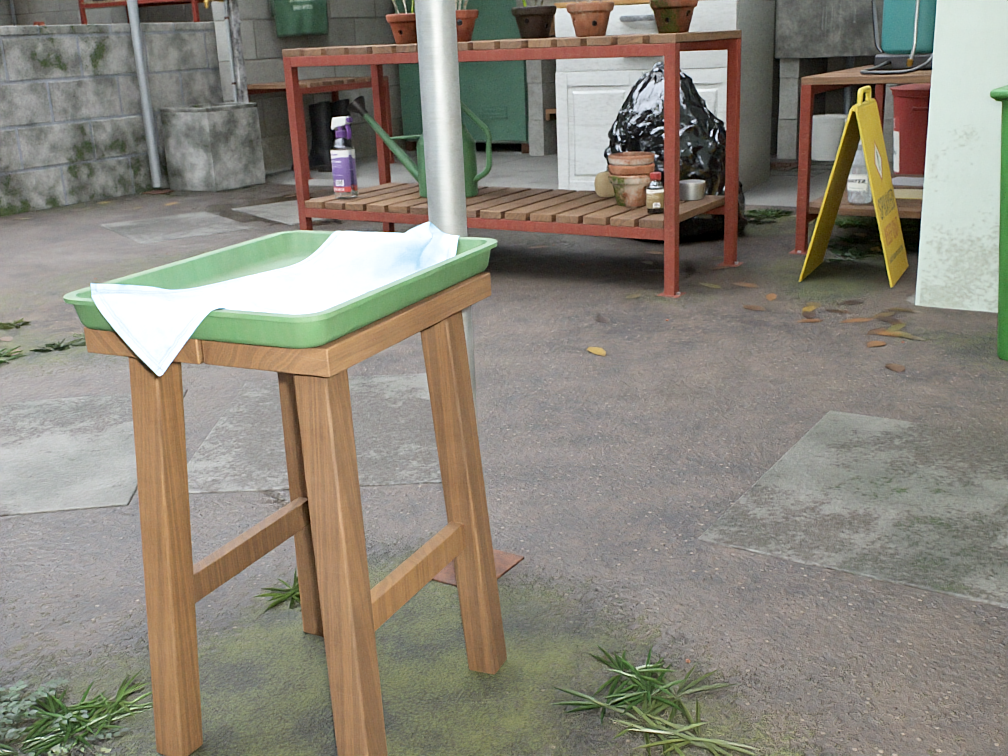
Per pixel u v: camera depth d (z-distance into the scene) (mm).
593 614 1342
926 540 1486
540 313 2782
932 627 1281
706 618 1322
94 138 5230
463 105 3354
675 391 2145
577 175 4710
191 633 1083
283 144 6081
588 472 1772
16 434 2061
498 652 1228
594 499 1670
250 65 5802
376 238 1176
